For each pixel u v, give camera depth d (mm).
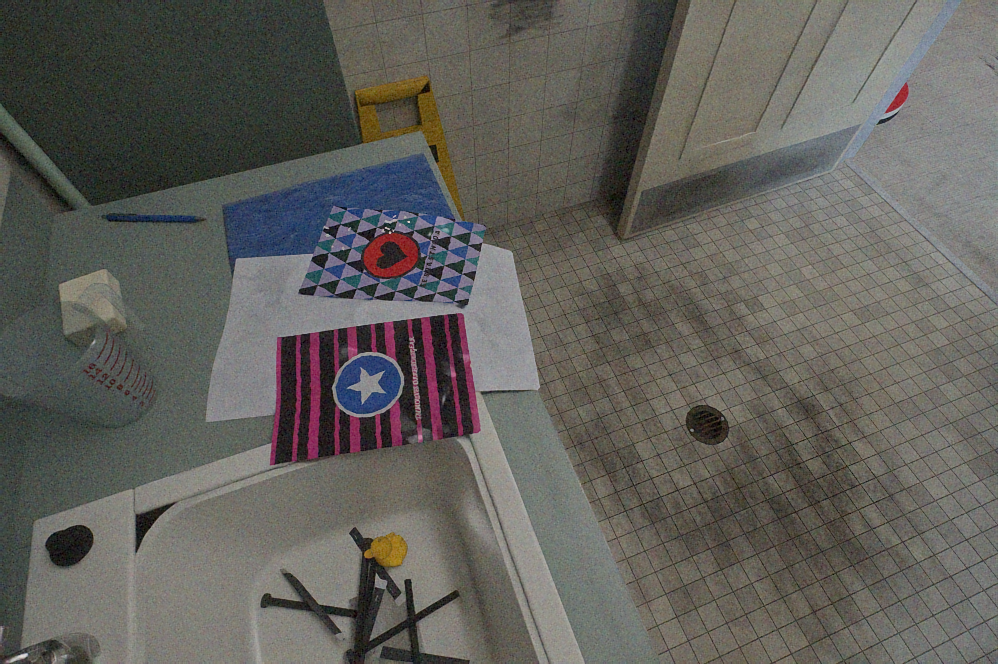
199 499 511
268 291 649
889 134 2145
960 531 1317
